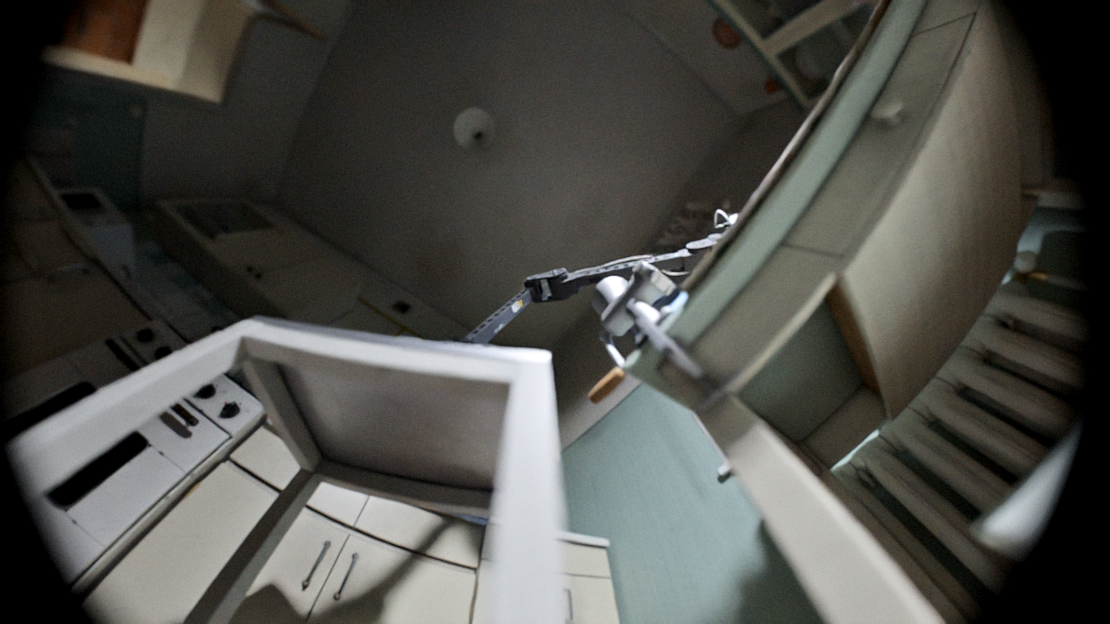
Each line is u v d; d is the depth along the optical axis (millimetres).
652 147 1935
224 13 1194
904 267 164
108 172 584
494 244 2262
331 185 2014
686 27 1338
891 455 284
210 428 362
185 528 224
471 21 1535
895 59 147
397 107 1789
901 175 136
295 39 1218
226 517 294
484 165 2002
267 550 189
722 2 843
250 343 208
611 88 1758
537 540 95
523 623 62
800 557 89
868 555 62
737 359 235
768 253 258
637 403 1232
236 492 343
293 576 299
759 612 332
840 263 174
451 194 2089
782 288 225
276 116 1521
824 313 291
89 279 292
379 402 276
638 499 869
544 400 194
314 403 283
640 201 2113
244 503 339
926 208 138
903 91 140
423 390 223
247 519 321
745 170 1419
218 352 177
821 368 334
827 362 329
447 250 2279
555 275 659
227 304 1033
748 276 270
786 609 296
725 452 179
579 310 2514
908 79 134
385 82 1699
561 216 2170
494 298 2463
